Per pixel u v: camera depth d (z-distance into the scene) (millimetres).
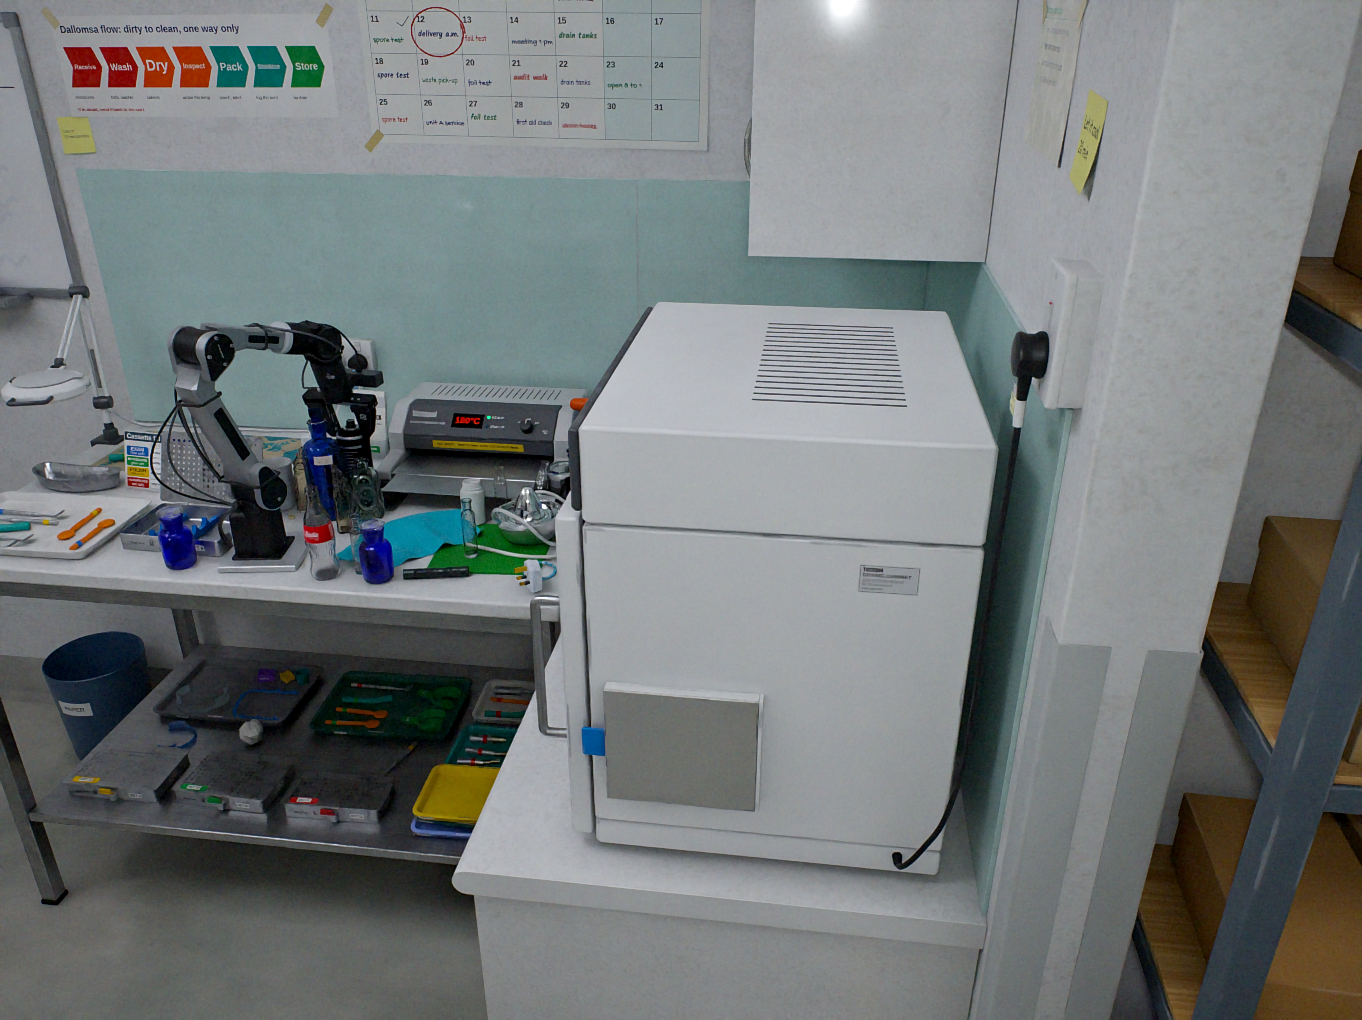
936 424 1030
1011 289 1243
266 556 1919
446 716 2529
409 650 2802
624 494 1053
